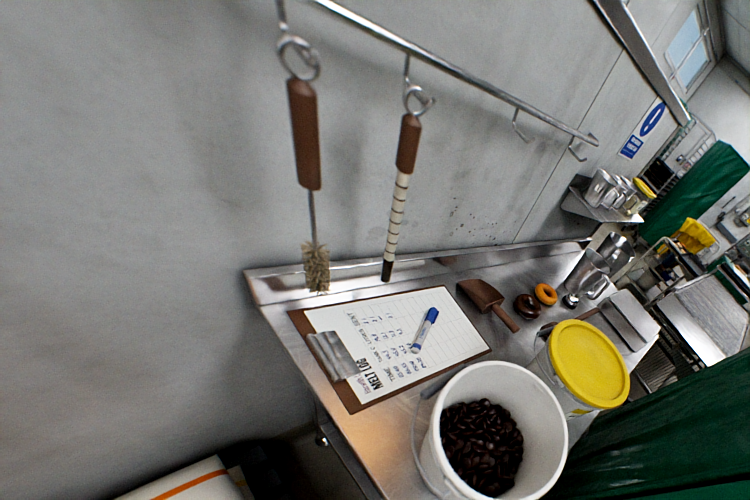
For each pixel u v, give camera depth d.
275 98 0.285
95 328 0.349
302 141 0.268
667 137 0.948
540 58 0.431
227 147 0.292
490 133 0.484
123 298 0.342
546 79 0.468
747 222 6.250
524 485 0.398
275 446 0.947
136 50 0.217
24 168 0.228
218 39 0.236
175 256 0.341
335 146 0.353
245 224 0.360
